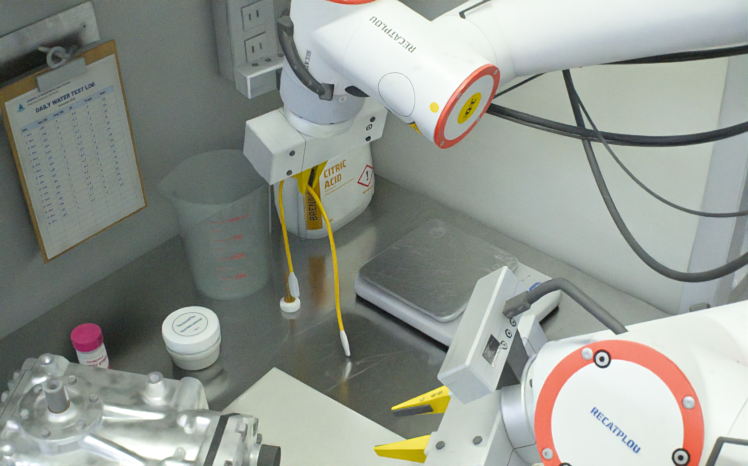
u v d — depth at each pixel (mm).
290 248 1214
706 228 1005
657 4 665
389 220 1257
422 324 1062
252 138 870
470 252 1138
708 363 409
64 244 1054
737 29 636
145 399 820
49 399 762
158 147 1164
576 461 412
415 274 1108
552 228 1175
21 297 1090
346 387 1012
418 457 608
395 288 1089
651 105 987
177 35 1115
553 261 1175
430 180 1293
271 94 1278
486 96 766
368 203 1276
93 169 1047
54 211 1027
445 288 1086
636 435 396
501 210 1224
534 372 550
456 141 777
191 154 1211
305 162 889
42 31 967
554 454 419
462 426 568
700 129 957
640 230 1077
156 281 1168
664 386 389
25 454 762
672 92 960
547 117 1097
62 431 760
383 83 746
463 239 1160
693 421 381
